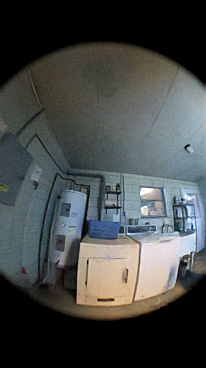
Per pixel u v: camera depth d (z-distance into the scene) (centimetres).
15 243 50.2
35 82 41.1
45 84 46.8
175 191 194.0
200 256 91.6
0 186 37.3
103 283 55.1
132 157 149.5
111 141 120.8
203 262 65.0
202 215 164.2
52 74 39.2
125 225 154.9
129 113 79.5
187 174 175.8
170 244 78.6
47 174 113.6
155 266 67.1
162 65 25.9
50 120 88.4
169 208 173.2
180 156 125.7
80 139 120.3
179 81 32.8
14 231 53.1
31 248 71.5
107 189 169.5
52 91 55.7
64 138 118.4
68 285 67.4
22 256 49.8
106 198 176.5
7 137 37.2
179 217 155.6
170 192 191.8
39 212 97.4
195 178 187.6
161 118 76.4
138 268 69.2
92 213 161.4
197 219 159.7
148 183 198.7
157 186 200.4
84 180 191.1
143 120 84.3
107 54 27.2
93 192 180.2
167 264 66.6
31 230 78.3
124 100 66.9
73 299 46.1
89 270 61.5
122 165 176.1
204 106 39.8
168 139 100.9
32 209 84.1
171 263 66.5
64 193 123.9
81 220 122.0
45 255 96.8
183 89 38.0
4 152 37.8
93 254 71.7
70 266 82.3
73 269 79.4
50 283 63.7
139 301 42.8
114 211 165.8
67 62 31.5
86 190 181.2
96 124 96.6
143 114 77.5
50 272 73.0
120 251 74.3
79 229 114.2
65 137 116.6
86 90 59.4
